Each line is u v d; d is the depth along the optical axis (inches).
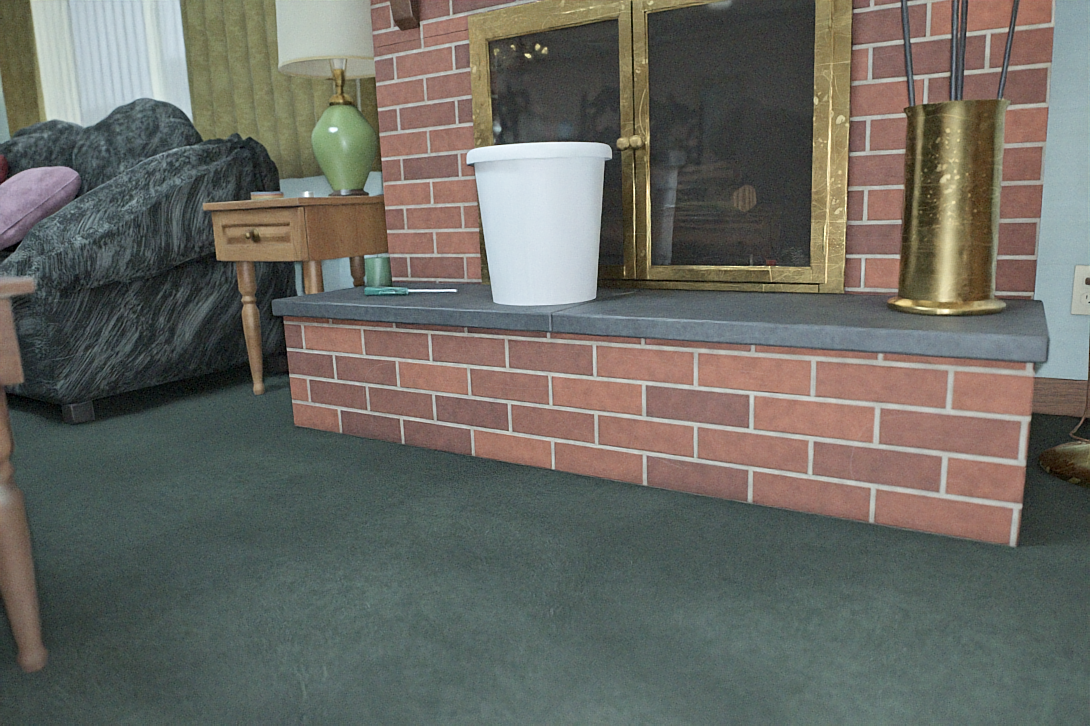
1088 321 68.52
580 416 59.69
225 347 94.59
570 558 46.65
